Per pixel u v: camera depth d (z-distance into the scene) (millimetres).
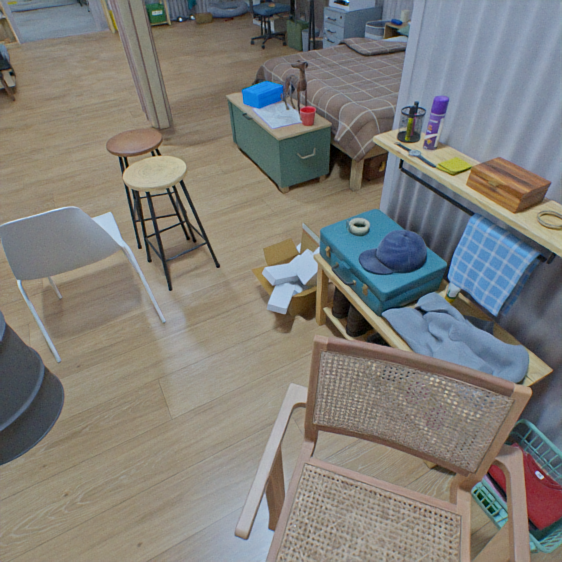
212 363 1857
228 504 1424
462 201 1365
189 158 3329
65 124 3964
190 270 2327
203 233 2150
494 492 1237
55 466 1547
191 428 1634
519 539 788
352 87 2771
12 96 4478
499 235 1081
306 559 930
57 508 1439
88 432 1641
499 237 1082
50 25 7302
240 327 2004
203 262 2373
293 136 2573
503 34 1019
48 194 3013
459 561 915
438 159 1246
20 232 1400
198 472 1507
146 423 1658
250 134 2979
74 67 5344
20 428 1519
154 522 1393
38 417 1583
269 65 3241
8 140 3750
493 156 1183
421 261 1378
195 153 3390
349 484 1042
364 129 2456
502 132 1129
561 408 1304
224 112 4004
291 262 2059
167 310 2109
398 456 1517
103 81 4870
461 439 914
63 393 1766
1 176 3250
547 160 1046
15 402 1463
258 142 2895
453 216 1422
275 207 2755
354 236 1546
